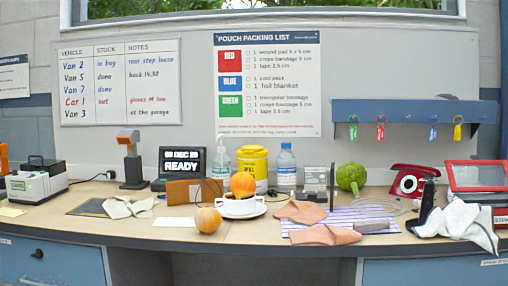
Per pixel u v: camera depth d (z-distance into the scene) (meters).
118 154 1.721
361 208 1.294
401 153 1.593
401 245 1.030
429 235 1.039
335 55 1.567
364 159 1.612
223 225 1.210
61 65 1.685
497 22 1.504
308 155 1.634
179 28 1.609
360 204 1.370
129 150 1.579
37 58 1.741
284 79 1.597
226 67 1.614
